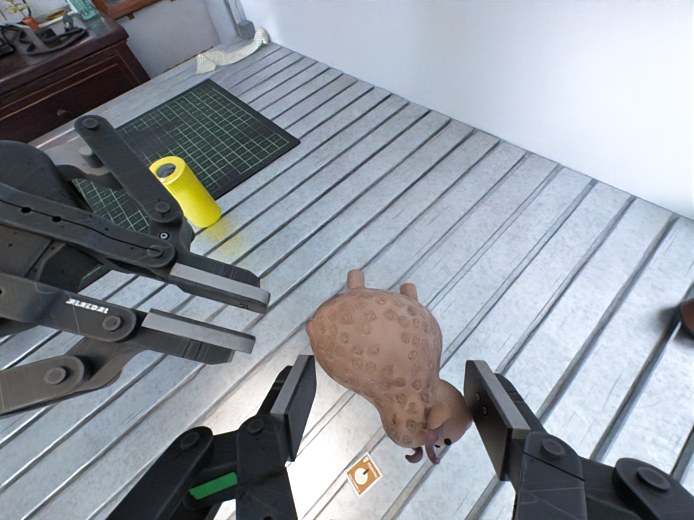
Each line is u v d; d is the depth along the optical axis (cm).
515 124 46.0
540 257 37.4
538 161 45.8
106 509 30.4
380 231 42.8
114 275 45.0
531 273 36.4
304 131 57.8
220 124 62.6
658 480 6.0
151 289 42.7
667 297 32.9
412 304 11.1
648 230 37.4
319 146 55.6
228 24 118.2
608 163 40.0
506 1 36.4
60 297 8.3
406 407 9.9
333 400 31.8
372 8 51.0
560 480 6.2
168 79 78.0
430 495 26.7
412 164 49.1
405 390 10.1
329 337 10.5
